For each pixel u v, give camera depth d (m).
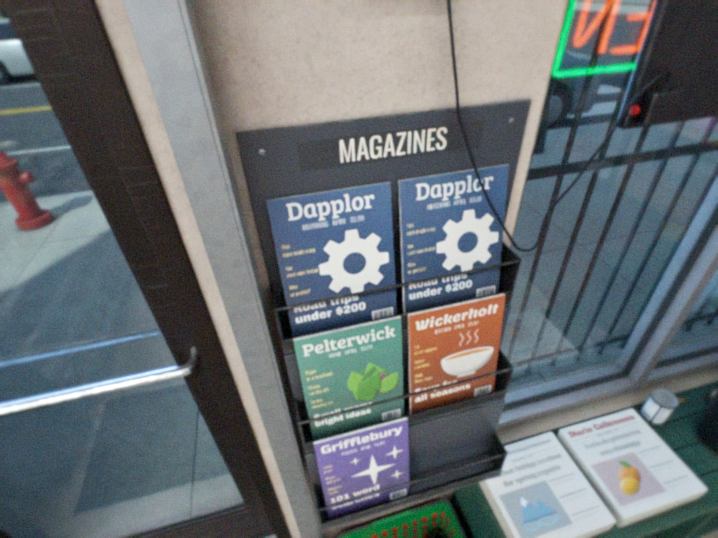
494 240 0.737
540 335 1.440
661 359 1.548
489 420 0.926
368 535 1.357
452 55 0.536
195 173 0.477
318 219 0.635
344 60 0.526
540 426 1.389
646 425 1.318
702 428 1.317
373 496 0.919
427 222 0.686
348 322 0.733
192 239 0.617
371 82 0.551
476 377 0.814
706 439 1.303
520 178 0.714
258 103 0.529
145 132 0.514
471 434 0.943
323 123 0.562
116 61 0.463
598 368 1.577
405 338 0.768
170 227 0.590
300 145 0.571
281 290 0.714
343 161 0.602
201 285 0.670
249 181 0.582
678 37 0.596
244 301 0.606
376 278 0.708
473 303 0.758
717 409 1.243
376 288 0.680
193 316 0.695
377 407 0.821
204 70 0.437
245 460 0.992
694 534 1.505
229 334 0.748
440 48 0.549
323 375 0.744
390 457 0.870
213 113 0.446
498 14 0.543
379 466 0.874
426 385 0.828
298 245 0.645
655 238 1.294
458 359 0.817
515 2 0.540
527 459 1.241
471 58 0.568
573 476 1.195
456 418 0.880
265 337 0.661
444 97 0.591
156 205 0.566
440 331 0.769
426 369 0.807
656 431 1.358
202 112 0.440
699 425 1.337
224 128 0.536
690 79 0.642
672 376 1.505
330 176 0.611
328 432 0.818
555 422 1.399
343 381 0.764
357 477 0.872
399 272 0.763
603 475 1.194
